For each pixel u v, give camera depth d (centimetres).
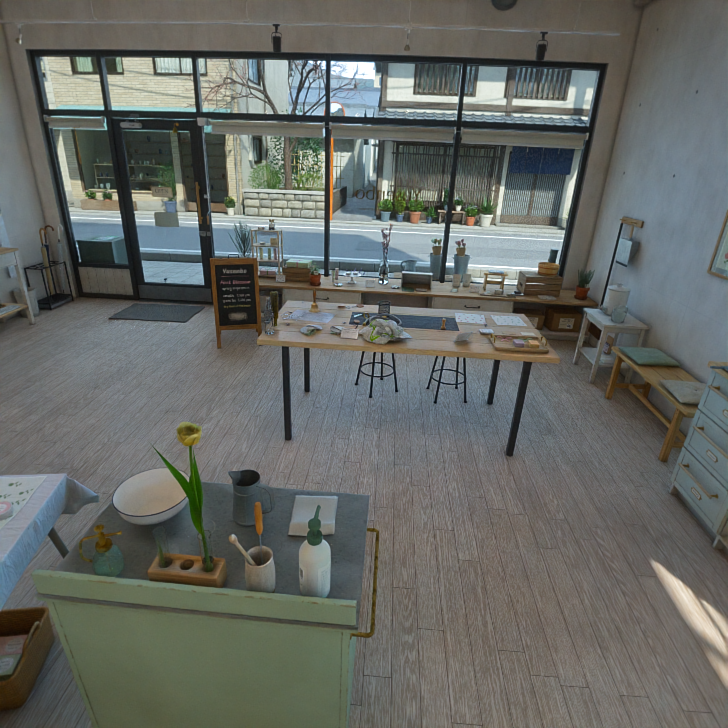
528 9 432.3
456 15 438.6
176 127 504.3
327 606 101.5
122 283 583.0
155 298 587.4
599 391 395.3
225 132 499.8
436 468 287.0
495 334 299.3
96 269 578.0
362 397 369.4
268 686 115.8
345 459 292.2
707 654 179.8
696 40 343.7
